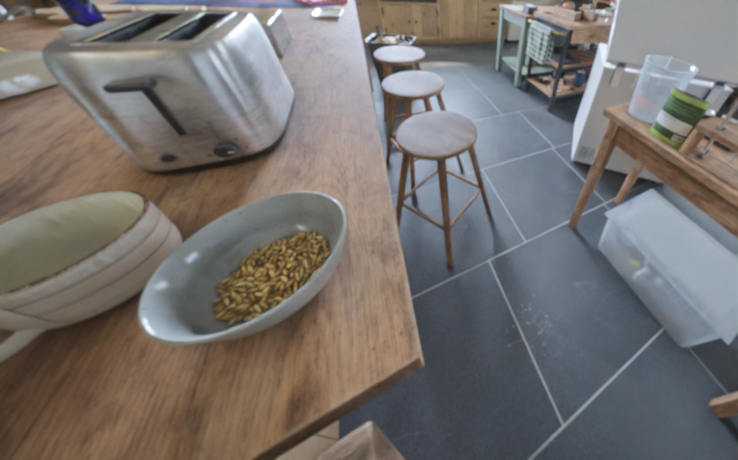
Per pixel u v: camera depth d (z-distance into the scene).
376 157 0.452
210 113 0.350
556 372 0.907
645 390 0.894
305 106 0.558
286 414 0.202
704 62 1.324
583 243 1.345
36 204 0.316
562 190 1.646
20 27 0.722
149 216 0.249
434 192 1.513
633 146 0.941
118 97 0.301
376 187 0.397
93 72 0.283
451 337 0.955
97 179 0.354
